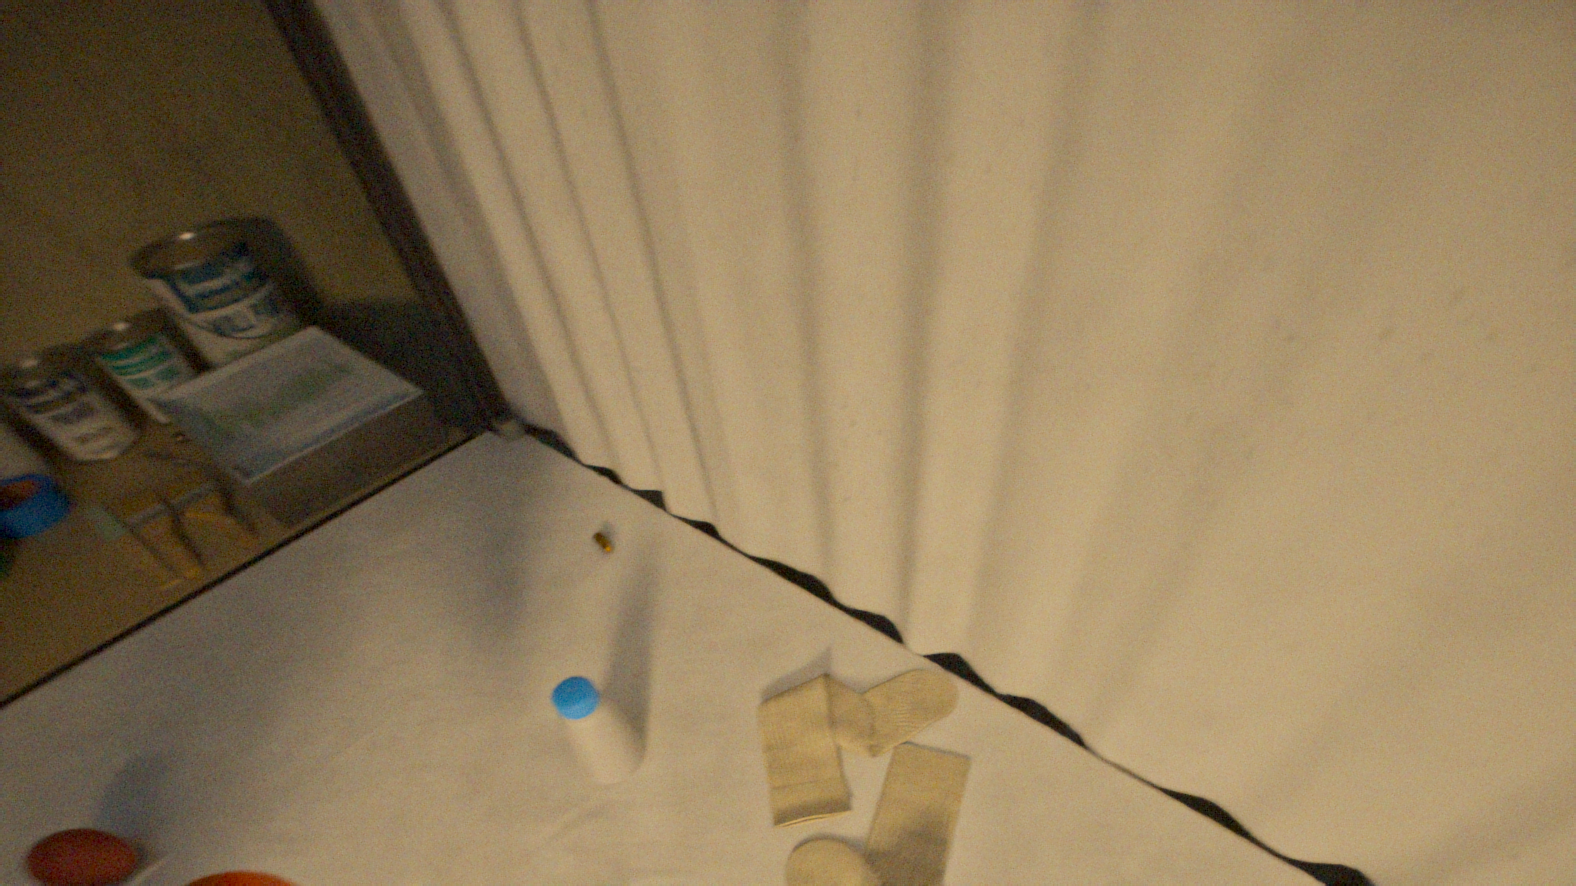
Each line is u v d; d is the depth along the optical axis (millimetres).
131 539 960
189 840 641
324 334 1111
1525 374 282
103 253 1065
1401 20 244
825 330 507
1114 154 323
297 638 783
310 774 674
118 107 1002
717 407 652
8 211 979
